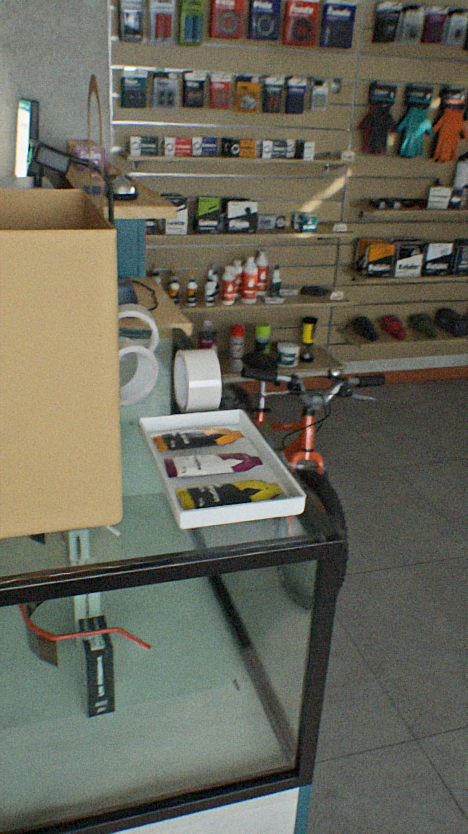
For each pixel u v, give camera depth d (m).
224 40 2.837
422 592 2.157
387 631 1.991
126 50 2.750
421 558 2.318
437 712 1.734
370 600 2.112
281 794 0.937
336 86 3.036
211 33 2.731
